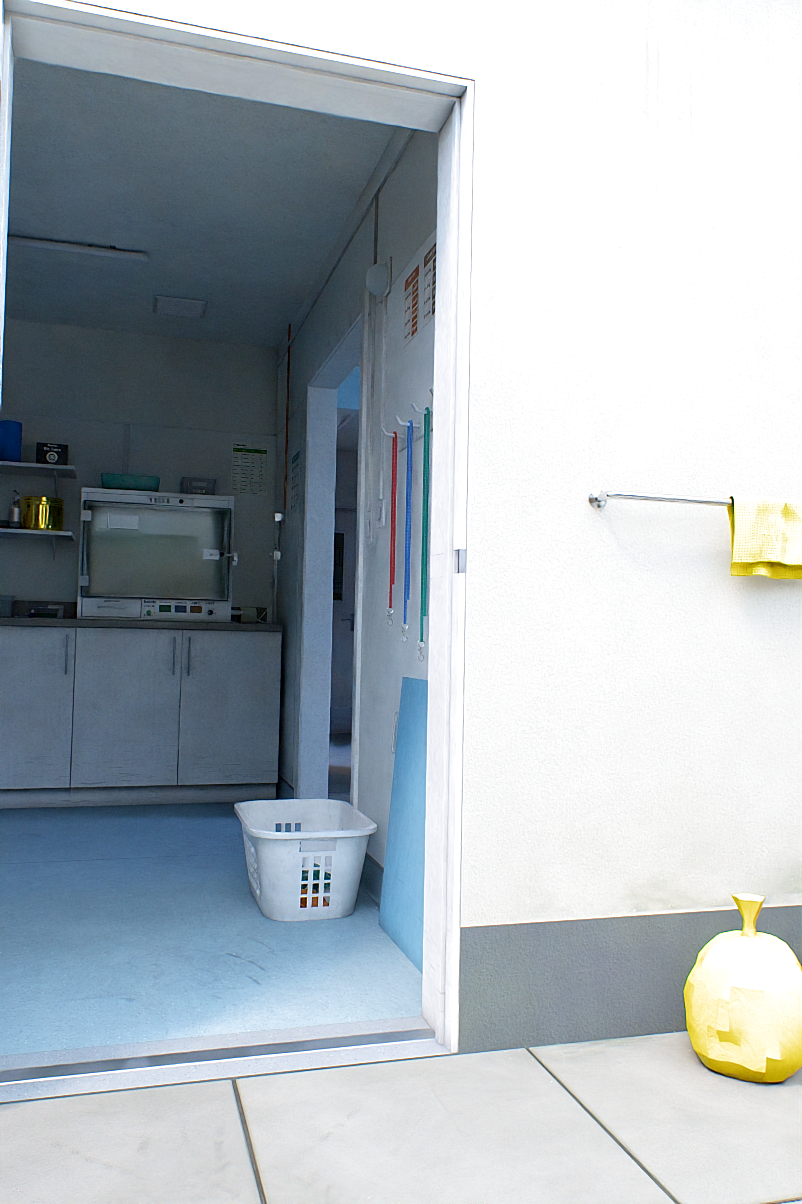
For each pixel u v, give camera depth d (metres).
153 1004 2.172
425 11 2.027
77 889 3.142
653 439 2.136
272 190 3.622
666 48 2.188
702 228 2.195
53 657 4.605
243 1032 2.028
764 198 2.245
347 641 8.571
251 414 5.505
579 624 2.065
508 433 2.038
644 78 2.169
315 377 4.407
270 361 5.549
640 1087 1.815
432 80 2.032
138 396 5.333
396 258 3.117
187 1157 1.540
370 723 3.234
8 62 1.833
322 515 4.534
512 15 2.083
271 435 5.530
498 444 2.031
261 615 5.454
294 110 3.074
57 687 4.604
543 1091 1.790
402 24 2.011
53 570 5.168
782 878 2.179
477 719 1.991
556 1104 1.741
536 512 2.049
